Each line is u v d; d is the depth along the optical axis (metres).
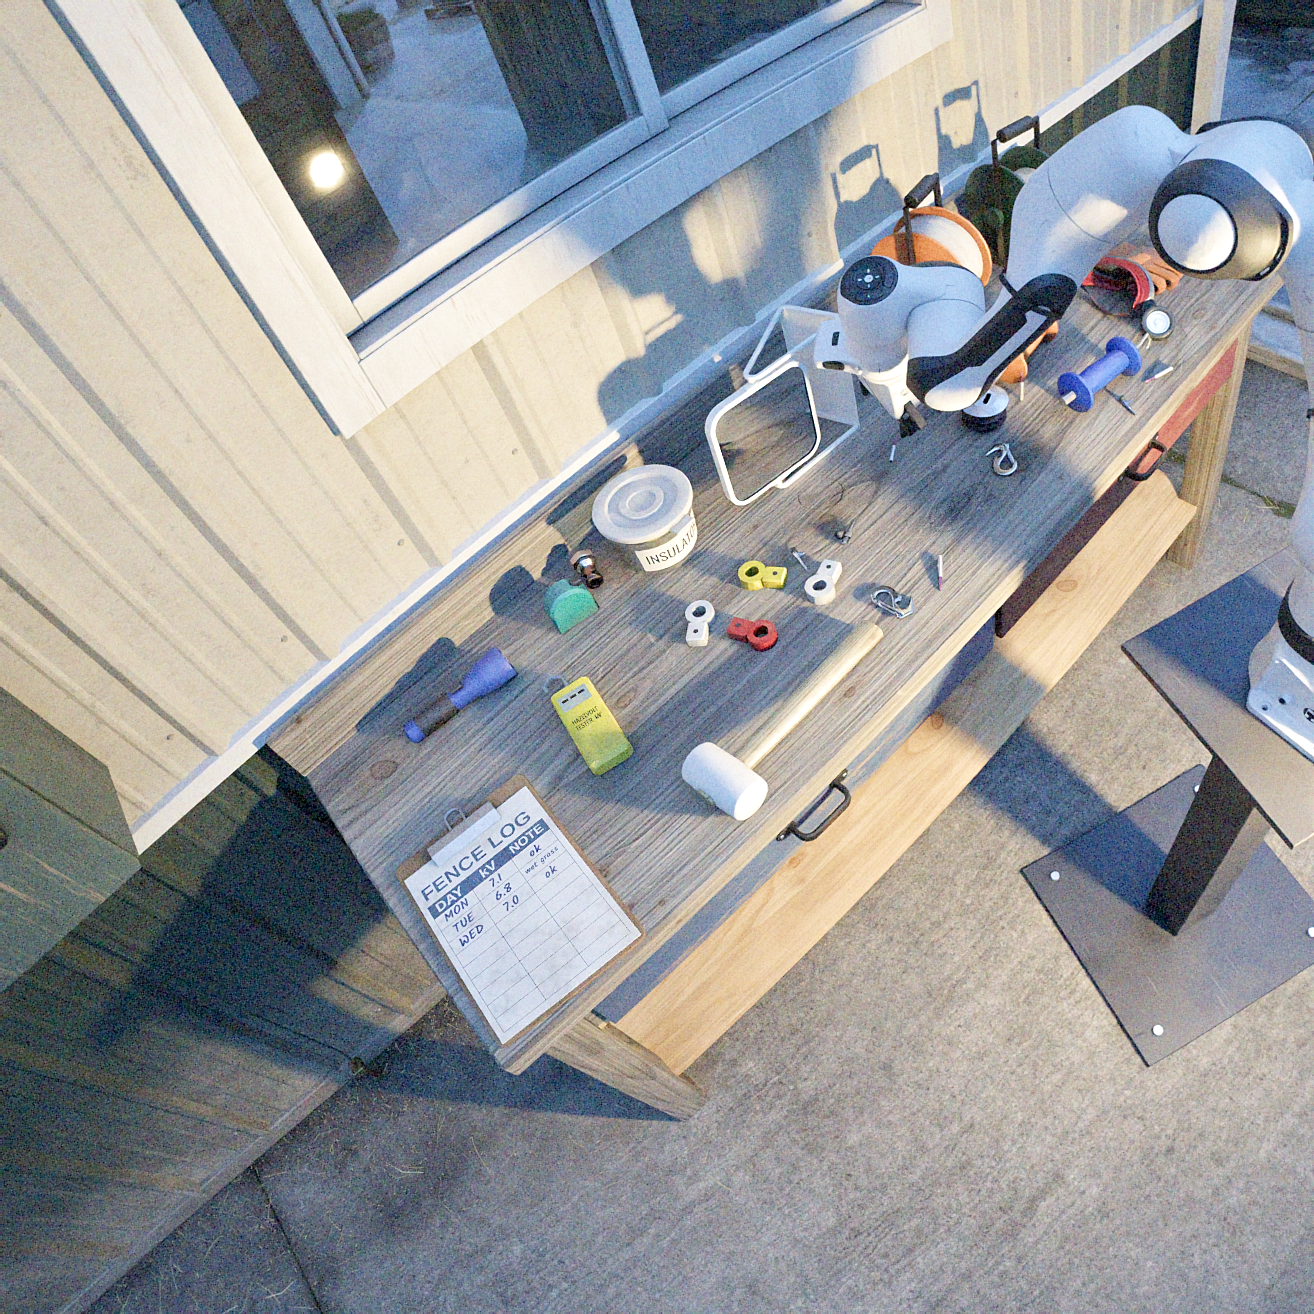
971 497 1.341
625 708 1.285
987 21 1.583
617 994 1.166
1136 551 1.934
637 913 1.088
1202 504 1.936
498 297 1.229
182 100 0.844
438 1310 1.550
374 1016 1.887
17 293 0.835
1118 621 2.092
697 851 1.118
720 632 1.320
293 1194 1.769
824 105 1.415
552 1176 1.675
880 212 1.664
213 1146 1.746
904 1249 1.423
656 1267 1.514
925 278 1.009
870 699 1.180
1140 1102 1.455
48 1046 1.337
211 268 0.979
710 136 1.309
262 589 1.222
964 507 1.333
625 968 1.065
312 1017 1.753
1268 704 0.990
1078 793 1.867
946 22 1.486
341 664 1.365
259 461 1.143
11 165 0.785
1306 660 0.907
